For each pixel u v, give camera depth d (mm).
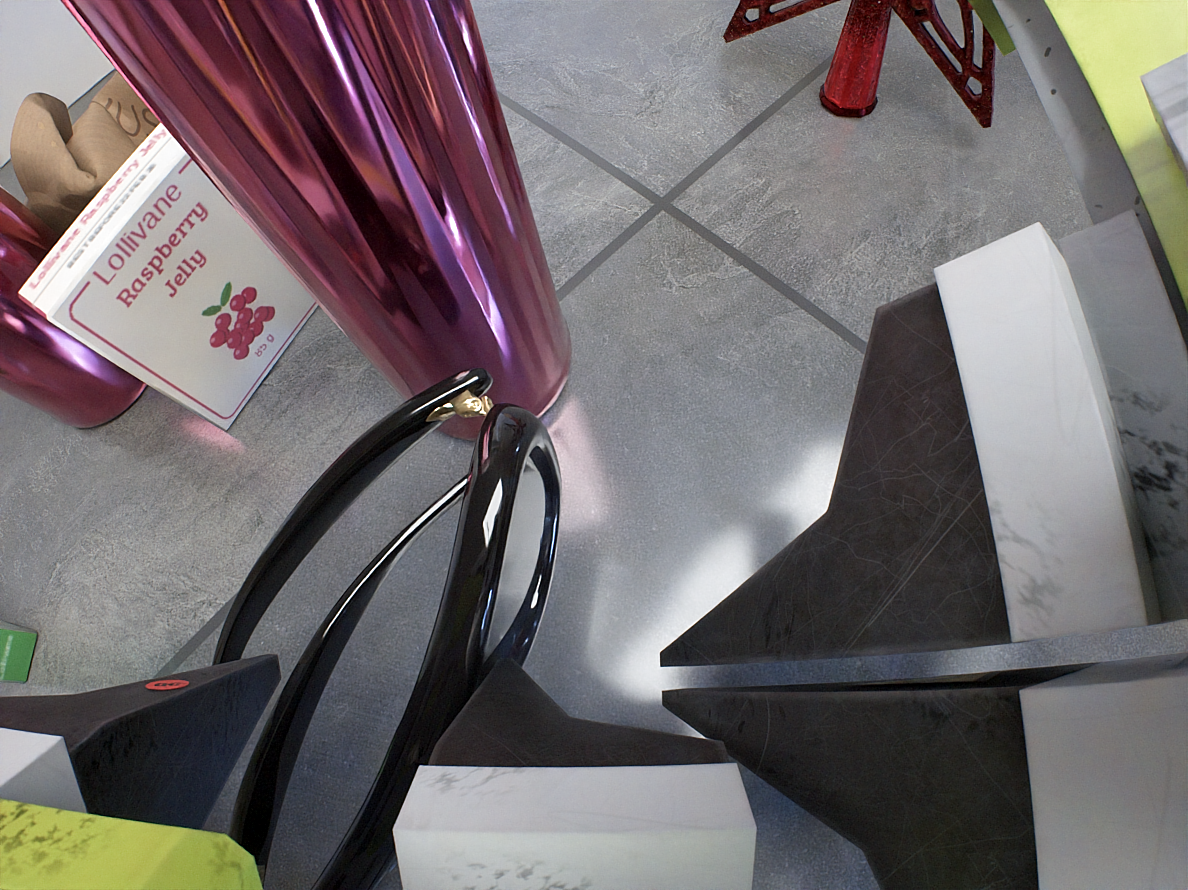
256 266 226
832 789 69
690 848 63
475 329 170
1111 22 61
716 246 255
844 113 269
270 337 249
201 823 102
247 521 236
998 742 53
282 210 118
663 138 277
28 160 199
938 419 64
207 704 108
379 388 249
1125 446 55
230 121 96
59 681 222
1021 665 191
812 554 77
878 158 262
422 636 215
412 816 65
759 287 247
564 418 237
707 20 302
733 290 247
